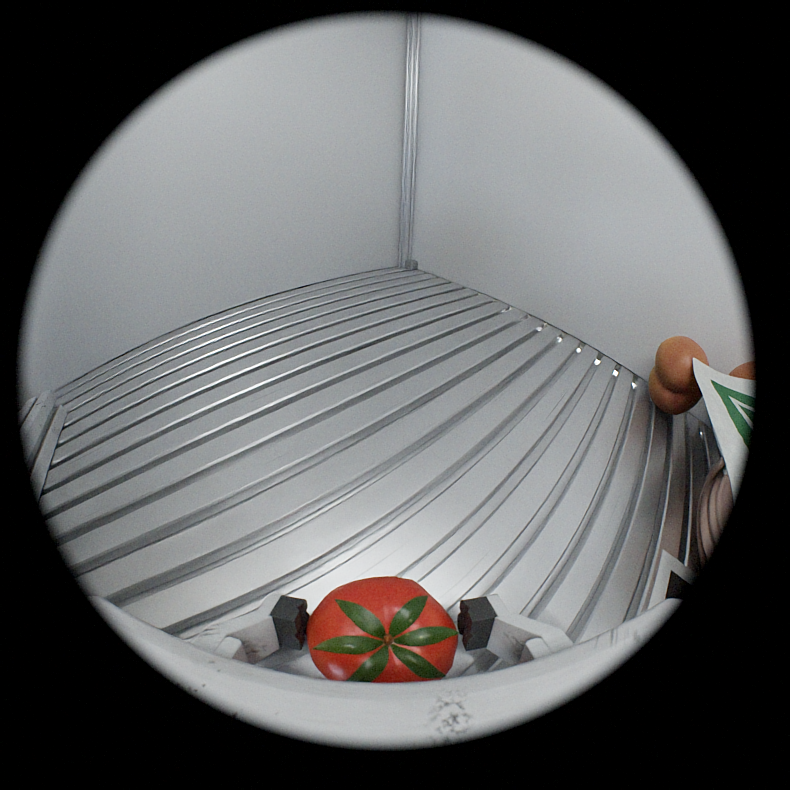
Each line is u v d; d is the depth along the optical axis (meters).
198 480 0.159
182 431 0.181
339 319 0.336
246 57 0.157
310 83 0.229
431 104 0.310
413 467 0.172
